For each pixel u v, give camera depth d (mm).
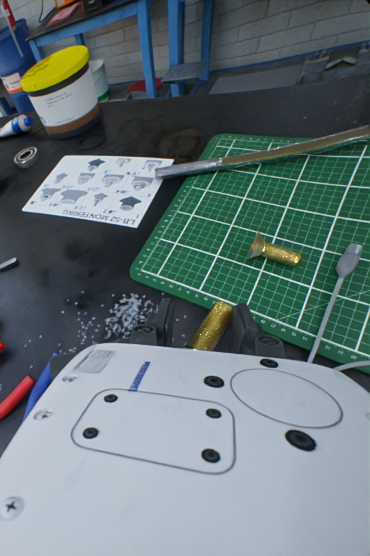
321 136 309
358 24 1276
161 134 420
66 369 94
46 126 509
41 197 449
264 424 56
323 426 54
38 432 66
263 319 243
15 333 344
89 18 1315
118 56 1897
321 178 281
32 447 62
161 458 52
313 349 212
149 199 362
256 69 1499
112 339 295
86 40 1897
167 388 74
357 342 204
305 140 311
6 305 369
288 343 228
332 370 77
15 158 519
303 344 220
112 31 1772
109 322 304
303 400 63
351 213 251
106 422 65
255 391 68
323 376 74
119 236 352
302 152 290
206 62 1194
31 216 435
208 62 1209
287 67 1402
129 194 380
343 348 207
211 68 1691
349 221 249
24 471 55
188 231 315
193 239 308
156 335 139
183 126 411
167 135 413
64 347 311
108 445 58
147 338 125
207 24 1462
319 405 61
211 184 334
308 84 356
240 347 126
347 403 61
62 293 344
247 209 299
